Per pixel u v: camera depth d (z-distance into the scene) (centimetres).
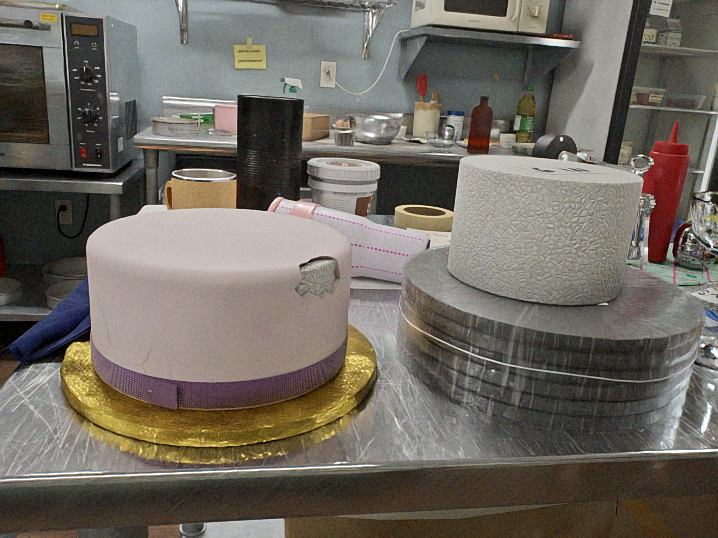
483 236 49.4
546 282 47.7
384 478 39.5
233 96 280.2
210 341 39.8
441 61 291.1
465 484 40.8
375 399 47.3
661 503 104.5
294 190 93.0
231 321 39.7
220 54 273.9
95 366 44.7
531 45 261.5
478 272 50.3
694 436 45.5
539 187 45.9
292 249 45.1
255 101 86.9
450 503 41.1
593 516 64.8
